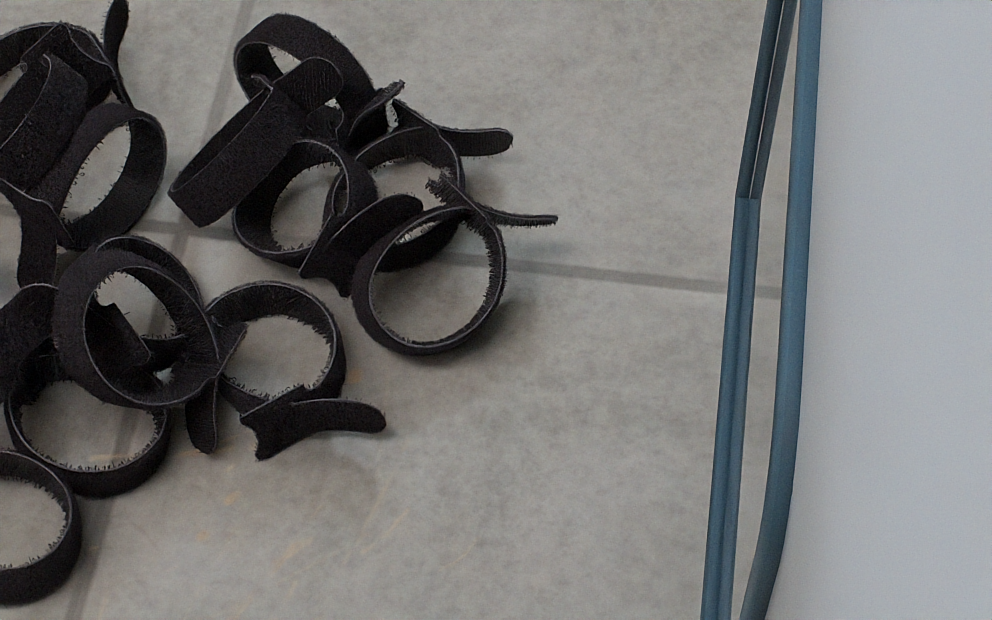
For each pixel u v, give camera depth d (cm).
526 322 78.3
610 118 84.4
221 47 86.8
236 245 80.5
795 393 32.0
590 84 85.5
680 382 76.6
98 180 82.5
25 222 77.6
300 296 76.8
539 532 72.8
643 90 85.3
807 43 36.4
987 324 28.4
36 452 72.2
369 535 72.8
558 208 81.6
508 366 77.1
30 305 71.2
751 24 87.5
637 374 76.8
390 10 88.0
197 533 72.8
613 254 80.2
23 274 78.8
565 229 80.9
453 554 72.3
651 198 81.9
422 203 81.7
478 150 81.9
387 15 87.8
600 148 83.4
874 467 28.0
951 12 32.1
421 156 82.8
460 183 79.4
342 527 73.0
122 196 81.4
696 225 81.0
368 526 73.0
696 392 76.4
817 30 36.5
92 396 71.7
